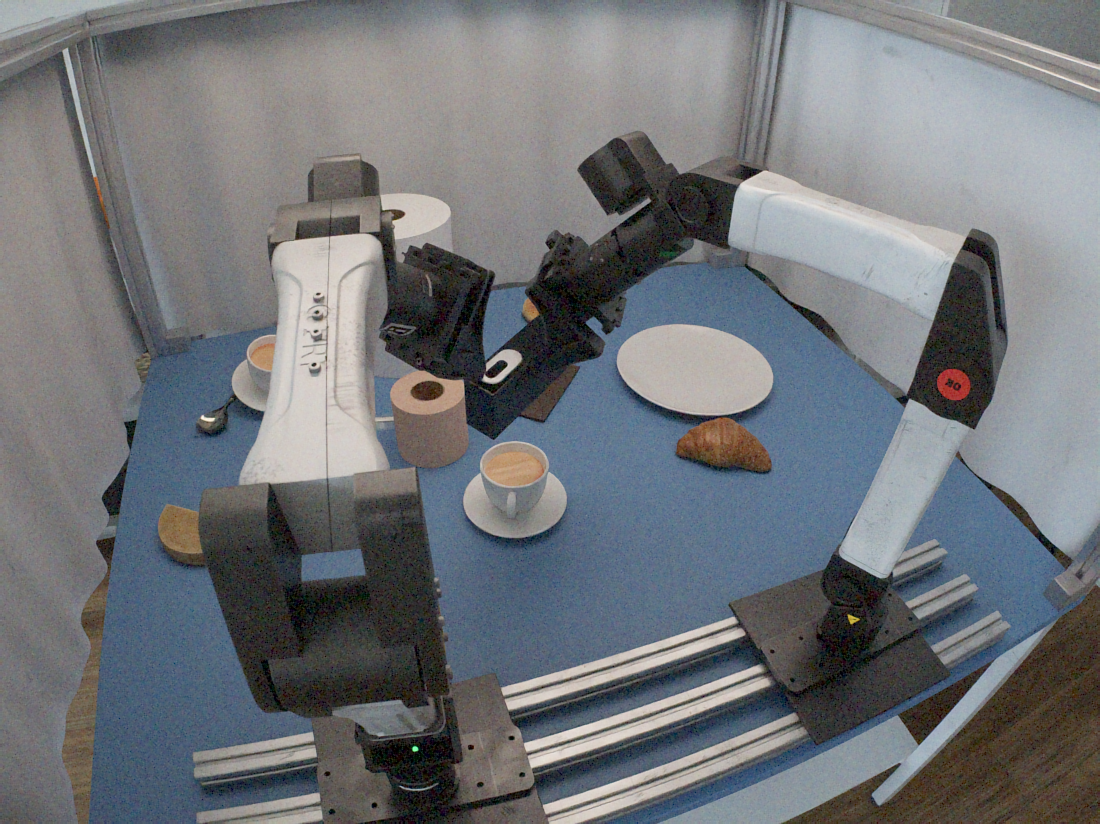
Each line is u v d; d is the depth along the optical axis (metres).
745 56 1.289
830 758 1.163
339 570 0.830
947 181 0.976
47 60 0.781
